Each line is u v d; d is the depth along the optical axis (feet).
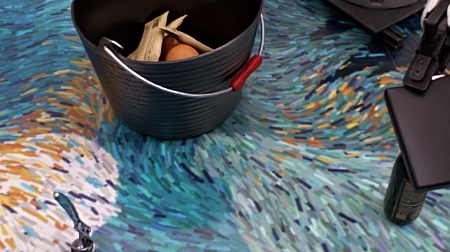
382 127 3.967
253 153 3.829
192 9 4.257
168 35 4.117
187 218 3.506
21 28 4.693
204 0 4.192
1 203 3.589
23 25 4.718
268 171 3.731
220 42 4.296
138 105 3.633
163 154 3.830
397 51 4.471
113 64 3.396
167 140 3.909
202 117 3.759
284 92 4.194
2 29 4.687
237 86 3.594
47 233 3.447
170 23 4.142
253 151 3.840
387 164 3.759
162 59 4.207
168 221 3.493
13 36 4.629
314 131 3.949
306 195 3.607
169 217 3.512
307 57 4.436
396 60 4.404
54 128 3.988
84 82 4.280
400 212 3.360
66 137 3.934
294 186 3.653
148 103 3.588
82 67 4.386
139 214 3.528
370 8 4.617
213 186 3.658
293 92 4.193
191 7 4.250
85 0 3.804
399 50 4.478
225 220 3.494
